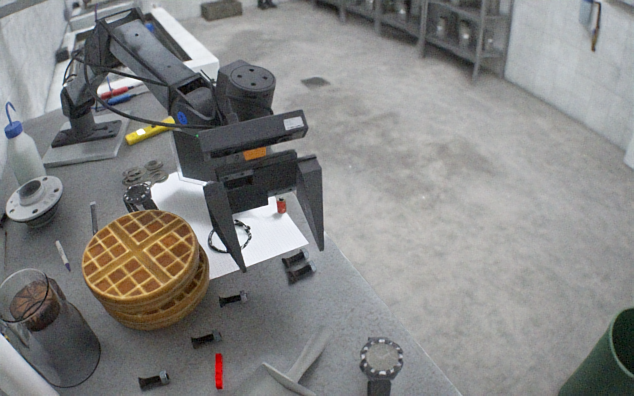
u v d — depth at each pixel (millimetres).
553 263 1690
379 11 4154
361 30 4579
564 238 1814
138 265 512
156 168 806
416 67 3614
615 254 1678
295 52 3963
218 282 583
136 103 1085
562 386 1148
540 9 2790
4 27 1026
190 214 704
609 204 1997
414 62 3720
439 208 2054
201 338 491
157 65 577
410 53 3929
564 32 2660
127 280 491
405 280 1694
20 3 950
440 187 2192
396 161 2400
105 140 899
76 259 615
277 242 646
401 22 4019
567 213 1963
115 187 774
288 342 501
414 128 2707
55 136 967
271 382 443
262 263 612
